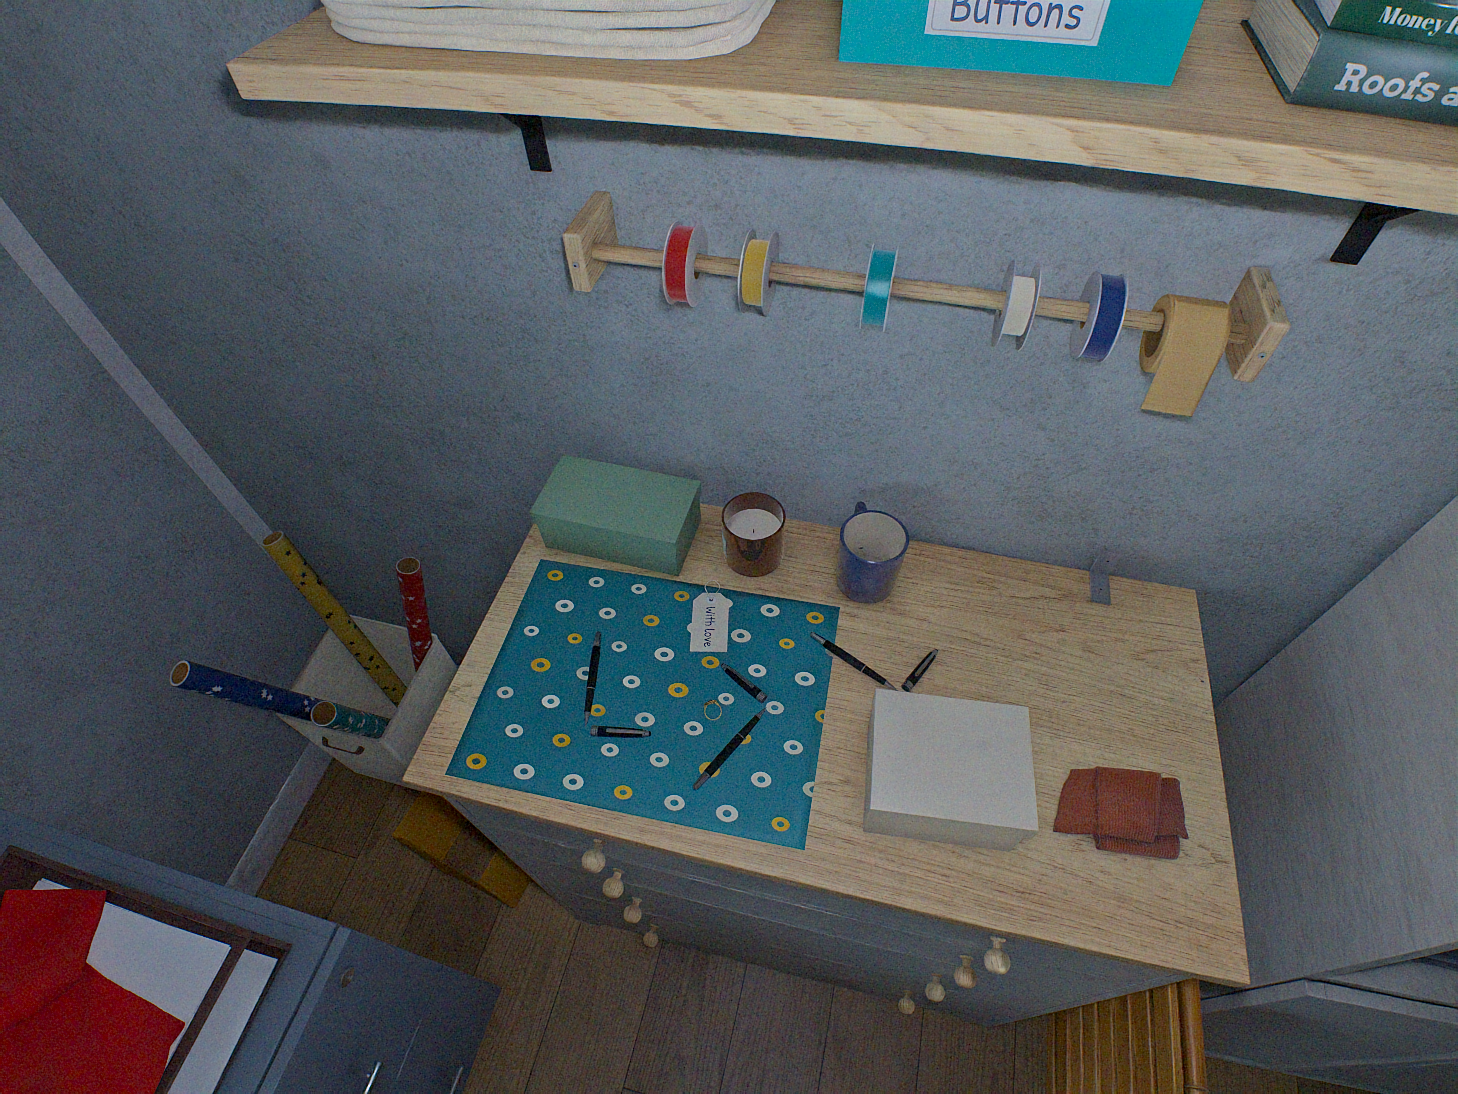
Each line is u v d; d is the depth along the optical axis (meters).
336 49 0.431
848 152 0.615
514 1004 1.420
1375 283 0.589
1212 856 0.721
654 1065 1.356
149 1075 0.701
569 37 0.399
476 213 0.750
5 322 0.919
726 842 0.742
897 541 0.892
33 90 0.745
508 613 0.914
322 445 1.160
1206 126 0.345
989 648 0.872
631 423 0.949
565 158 0.679
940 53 0.384
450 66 0.406
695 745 0.806
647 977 1.447
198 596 1.303
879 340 0.759
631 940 1.489
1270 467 0.763
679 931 1.285
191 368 1.079
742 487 0.998
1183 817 0.731
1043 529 0.923
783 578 0.939
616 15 0.387
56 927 0.781
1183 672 0.847
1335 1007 0.835
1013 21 0.366
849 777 0.781
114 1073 0.701
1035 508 0.897
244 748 1.473
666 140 0.644
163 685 1.260
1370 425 0.694
